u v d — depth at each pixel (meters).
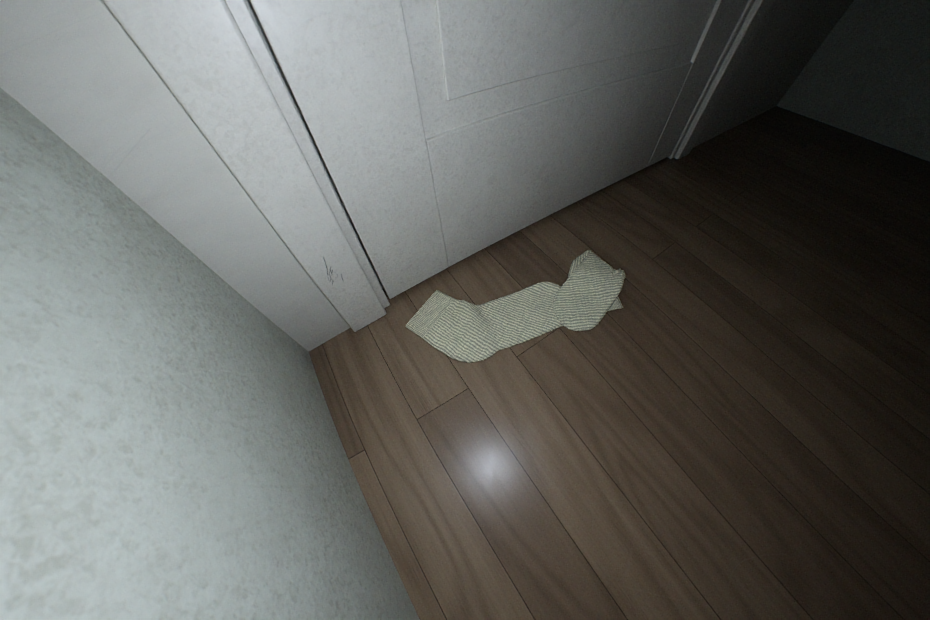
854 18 0.557
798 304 0.389
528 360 0.402
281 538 0.164
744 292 0.414
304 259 0.308
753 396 0.327
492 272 0.492
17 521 0.063
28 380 0.082
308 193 0.257
